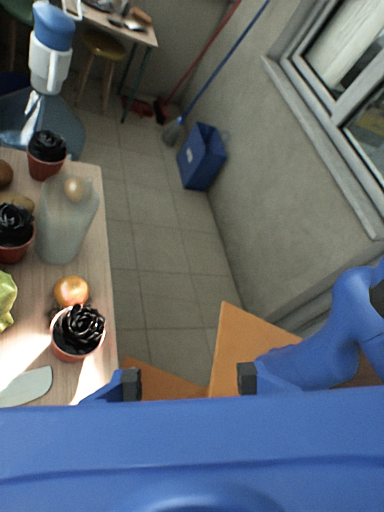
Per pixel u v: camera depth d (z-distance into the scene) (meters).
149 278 1.781
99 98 2.536
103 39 2.147
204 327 1.760
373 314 0.566
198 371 1.599
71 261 0.715
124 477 0.105
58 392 0.561
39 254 0.691
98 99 2.523
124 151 2.302
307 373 0.683
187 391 1.504
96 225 0.800
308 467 0.105
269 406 0.133
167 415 0.131
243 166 2.073
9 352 0.562
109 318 0.679
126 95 2.733
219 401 0.138
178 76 2.800
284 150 1.766
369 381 2.086
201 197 2.397
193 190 2.403
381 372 0.560
